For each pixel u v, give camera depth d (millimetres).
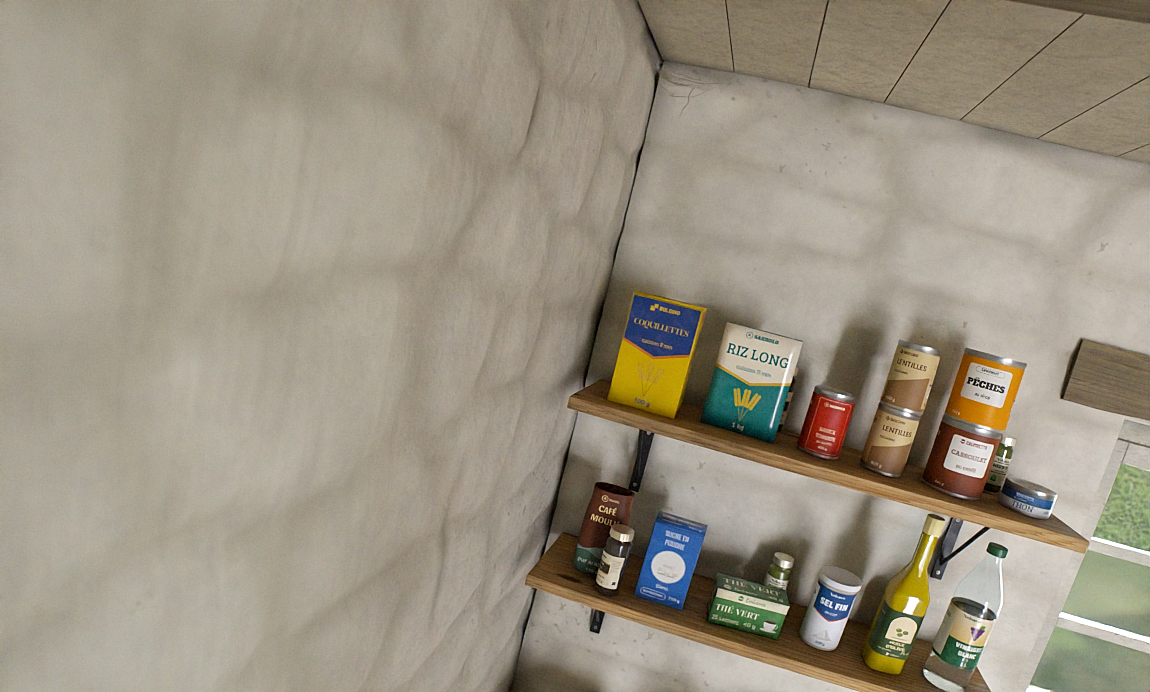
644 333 1109
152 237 311
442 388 700
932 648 1083
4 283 242
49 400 277
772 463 1035
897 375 1043
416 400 664
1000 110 1000
